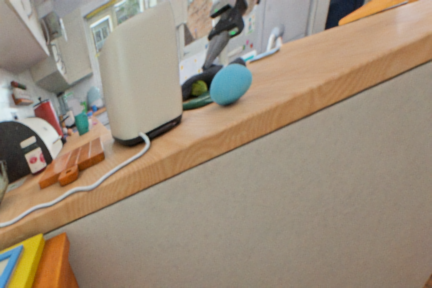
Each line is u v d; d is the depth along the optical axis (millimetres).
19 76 1680
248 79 370
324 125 335
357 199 401
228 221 402
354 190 392
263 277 476
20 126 734
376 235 445
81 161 479
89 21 3466
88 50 3276
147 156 367
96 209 369
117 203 368
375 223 431
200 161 345
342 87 311
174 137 391
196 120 422
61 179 433
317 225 422
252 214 399
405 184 394
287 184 376
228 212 393
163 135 436
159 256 427
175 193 368
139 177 349
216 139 331
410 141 357
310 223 418
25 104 1587
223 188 370
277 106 316
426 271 508
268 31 2419
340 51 388
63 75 2617
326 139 345
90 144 642
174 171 349
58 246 330
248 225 410
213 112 417
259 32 2417
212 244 424
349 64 314
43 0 1463
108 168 410
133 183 353
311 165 363
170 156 337
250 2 573
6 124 728
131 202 369
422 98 327
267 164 357
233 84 379
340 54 373
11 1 798
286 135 337
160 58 393
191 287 473
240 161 351
